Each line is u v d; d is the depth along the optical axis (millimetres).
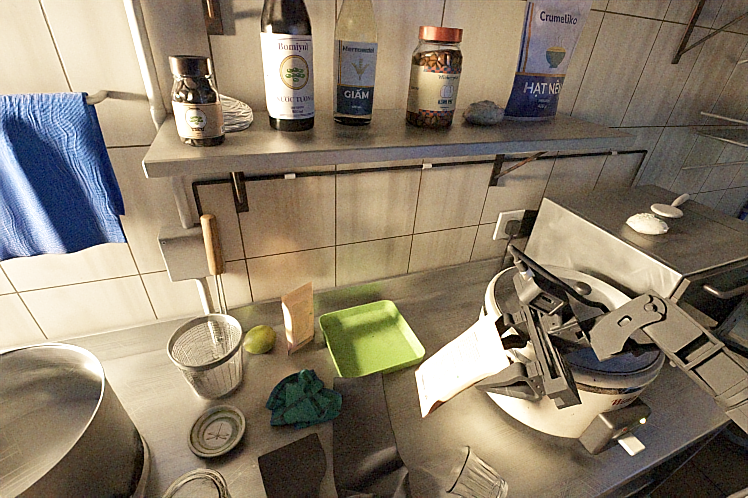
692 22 816
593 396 533
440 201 839
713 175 1228
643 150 997
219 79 546
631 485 1110
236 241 705
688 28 822
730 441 1478
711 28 853
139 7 454
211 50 522
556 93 645
